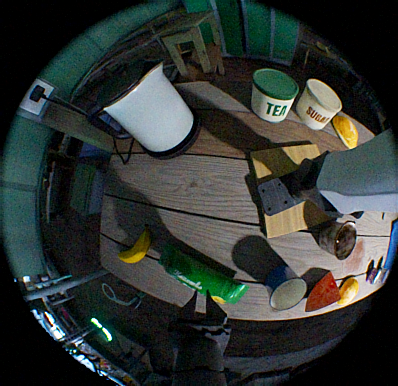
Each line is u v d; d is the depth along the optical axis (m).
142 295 0.865
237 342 0.860
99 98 0.148
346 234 0.185
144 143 0.281
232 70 1.110
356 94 0.592
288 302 0.192
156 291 0.329
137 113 0.183
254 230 0.286
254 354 0.766
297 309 0.228
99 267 1.321
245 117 0.308
